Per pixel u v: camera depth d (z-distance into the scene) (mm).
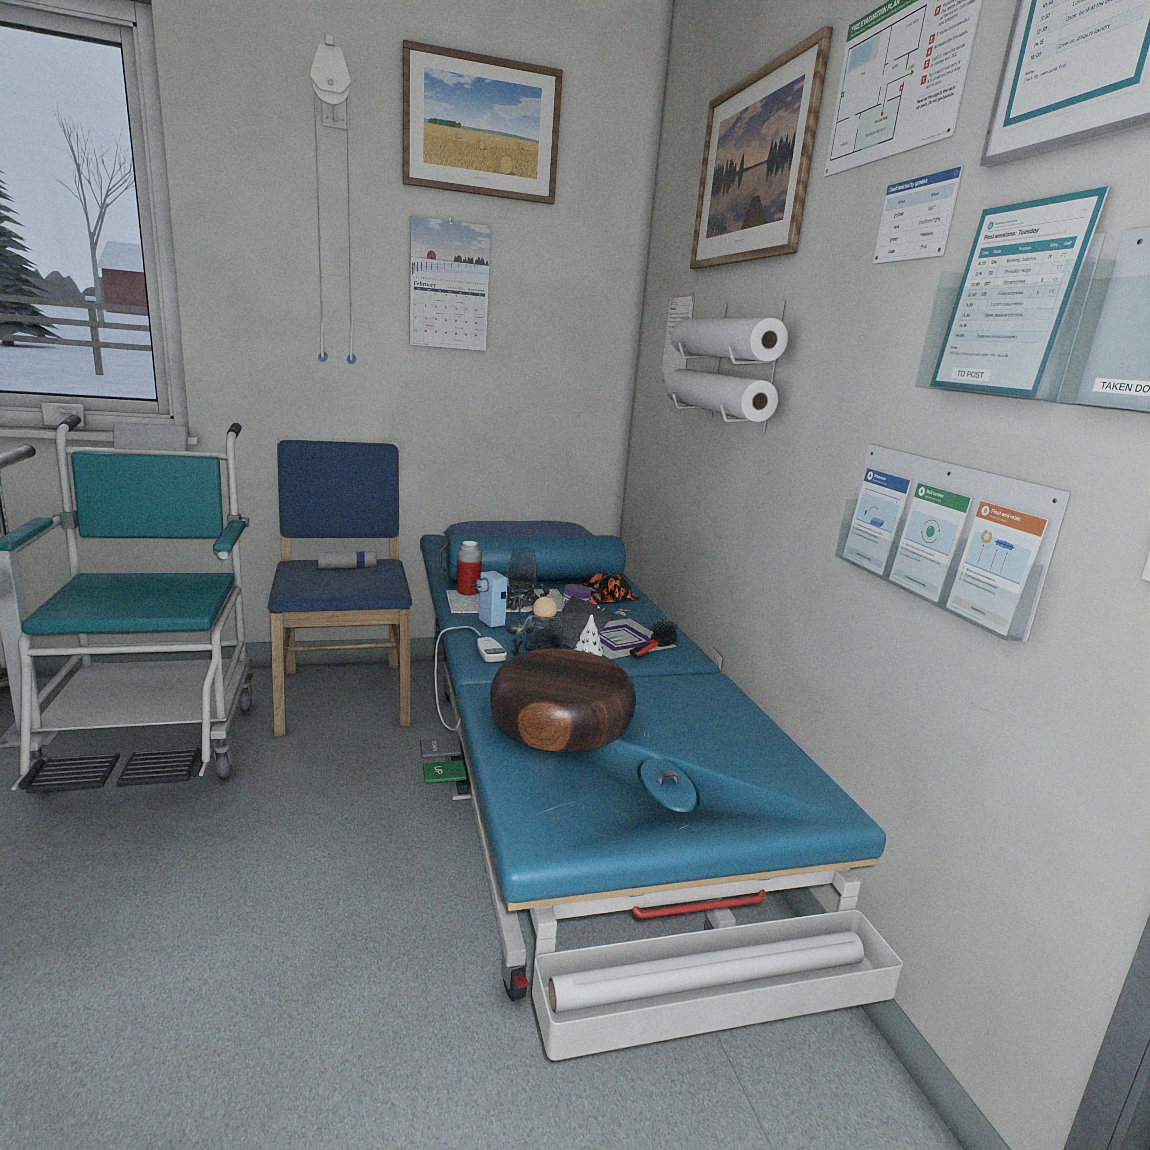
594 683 1514
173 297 2559
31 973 1566
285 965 1628
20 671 2319
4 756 2279
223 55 2355
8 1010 1484
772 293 1991
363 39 2434
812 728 1821
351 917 1771
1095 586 1115
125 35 2339
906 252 1494
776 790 1383
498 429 2939
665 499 2713
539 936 1142
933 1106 1442
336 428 2782
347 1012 1530
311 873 1899
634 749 1481
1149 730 1042
